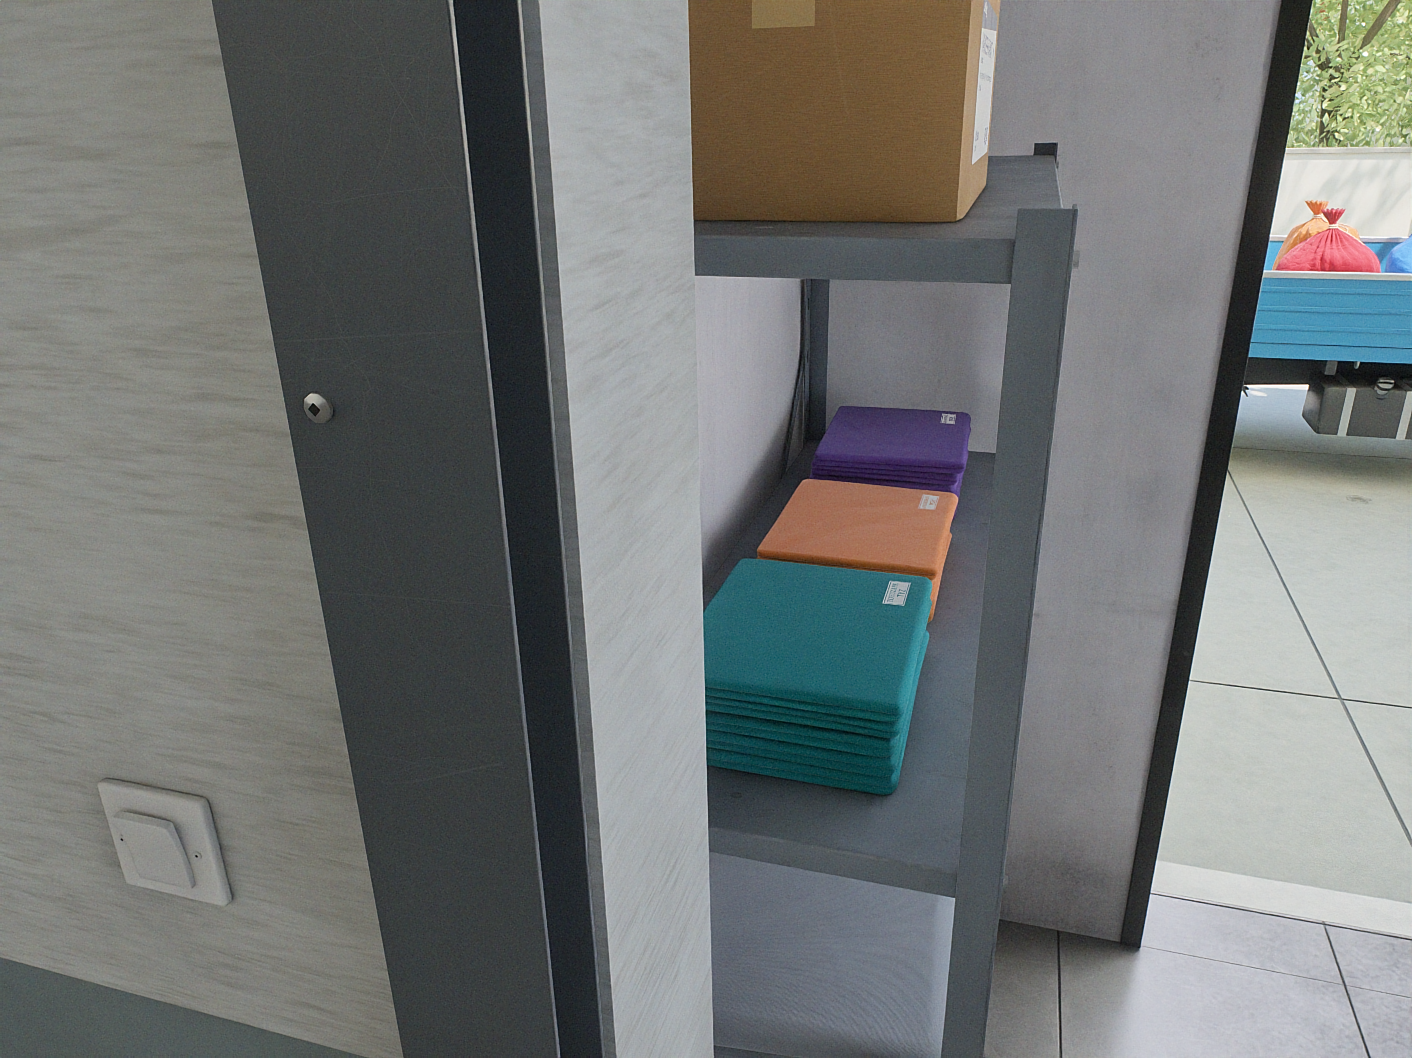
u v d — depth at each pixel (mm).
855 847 917
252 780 651
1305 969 2299
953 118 759
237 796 661
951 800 976
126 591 621
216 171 495
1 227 546
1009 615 780
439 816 508
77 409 578
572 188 468
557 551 494
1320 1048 2107
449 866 519
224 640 612
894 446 1655
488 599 449
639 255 556
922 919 1247
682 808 738
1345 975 2281
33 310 561
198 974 746
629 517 578
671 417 633
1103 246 1852
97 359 560
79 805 713
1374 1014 2182
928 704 1133
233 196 498
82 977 793
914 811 962
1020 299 694
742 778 1015
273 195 407
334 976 700
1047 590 2121
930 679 1182
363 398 430
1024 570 763
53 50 497
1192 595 2027
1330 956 2332
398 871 532
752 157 808
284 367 436
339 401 434
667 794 699
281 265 418
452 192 384
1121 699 2162
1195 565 2004
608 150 503
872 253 714
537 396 466
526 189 432
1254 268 1786
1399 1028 2148
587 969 596
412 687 482
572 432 493
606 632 561
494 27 411
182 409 556
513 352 462
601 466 532
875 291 1999
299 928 692
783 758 1002
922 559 1300
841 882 1313
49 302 555
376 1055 720
